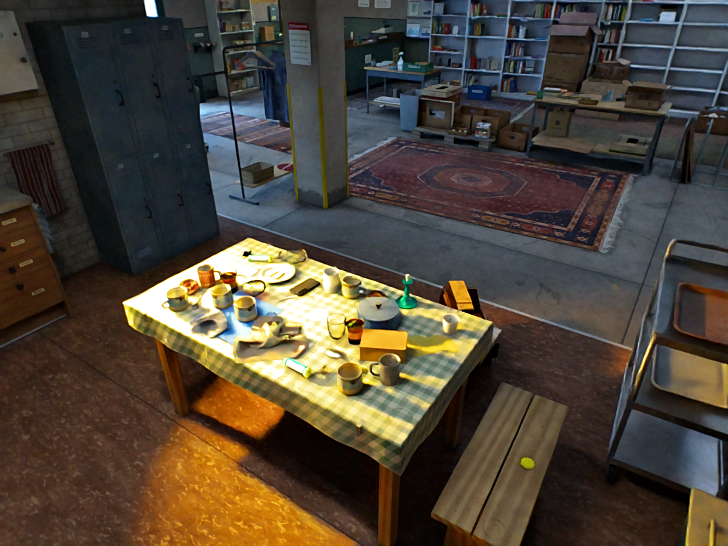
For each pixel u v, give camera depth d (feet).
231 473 7.813
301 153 16.271
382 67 27.298
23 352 10.360
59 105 11.335
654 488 7.573
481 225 15.621
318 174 16.251
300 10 13.971
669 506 7.317
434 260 13.697
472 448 6.415
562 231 15.215
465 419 8.756
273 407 9.010
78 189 12.604
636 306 11.760
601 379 9.622
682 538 5.299
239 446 8.262
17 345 10.558
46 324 11.172
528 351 10.346
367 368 6.289
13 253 9.997
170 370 8.253
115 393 9.327
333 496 7.462
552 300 11.985
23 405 9.075
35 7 10.753
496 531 5.455
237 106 30.245
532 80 31.613
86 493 7.521
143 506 7.332
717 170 19.625
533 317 11.375
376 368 6.289
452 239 14.796
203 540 6.886
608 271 13.163
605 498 7.428
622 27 27.805
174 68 12.257
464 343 6.716
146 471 7.851
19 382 9.591
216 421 8.730
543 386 9.459
